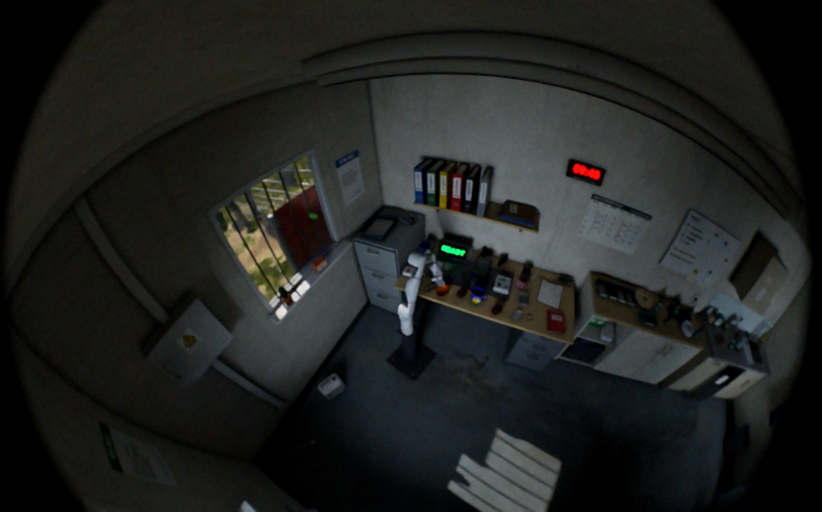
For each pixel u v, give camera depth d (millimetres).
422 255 1516
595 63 190
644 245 1391
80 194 266
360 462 1612
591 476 1188
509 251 2186
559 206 1656
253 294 1340
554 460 1417
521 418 1777
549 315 1722
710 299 1099
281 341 1662
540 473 1363
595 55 181
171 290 817
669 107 158
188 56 101
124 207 509
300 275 1731
